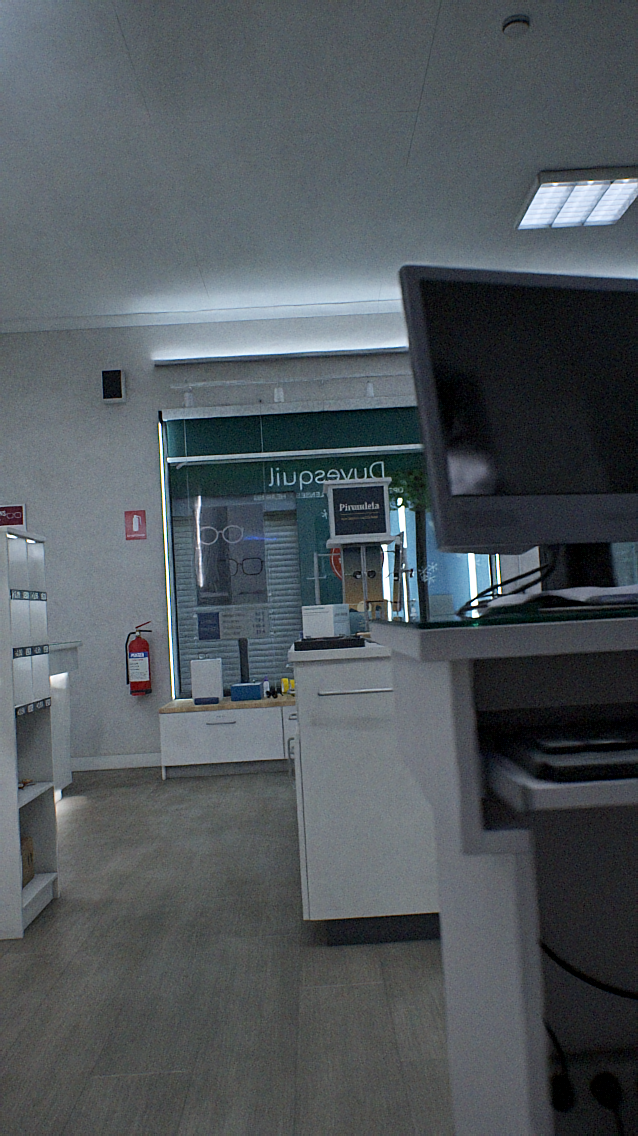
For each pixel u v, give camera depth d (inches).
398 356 266.18
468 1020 40.91
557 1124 48.00
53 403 264.20
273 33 140.55
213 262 229.17
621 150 183.86
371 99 160.27
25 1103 78.33
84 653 260.47
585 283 44.58
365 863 110.56
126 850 164.26
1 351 264.83
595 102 165.48
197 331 265.85
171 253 222.05
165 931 119.92
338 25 139.55
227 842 165.79
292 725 236.67
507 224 216.57
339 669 111.77
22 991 102.73
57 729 209.35
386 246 225.46
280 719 236.72
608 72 156.25
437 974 100.69
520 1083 30.00
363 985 98.90
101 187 186.61
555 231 222.33
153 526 262.65
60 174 180.29
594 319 44.16
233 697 246.10
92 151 172.29
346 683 111.69
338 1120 72.88
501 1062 33.26
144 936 118.47
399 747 49.90
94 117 160.83
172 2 132.18
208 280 241.10
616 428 42.98
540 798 24.99
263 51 144.88
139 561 262.06
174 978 103.91
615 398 43.38
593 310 44.28
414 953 107.21
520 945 29.22
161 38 140.18
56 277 232.95
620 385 43.65
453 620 27.82
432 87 157.67
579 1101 46.54
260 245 220.39
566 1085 45.31
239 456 263.92
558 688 50.79
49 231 205.81
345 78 153.51
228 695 261.50
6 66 144.87
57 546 262.01
